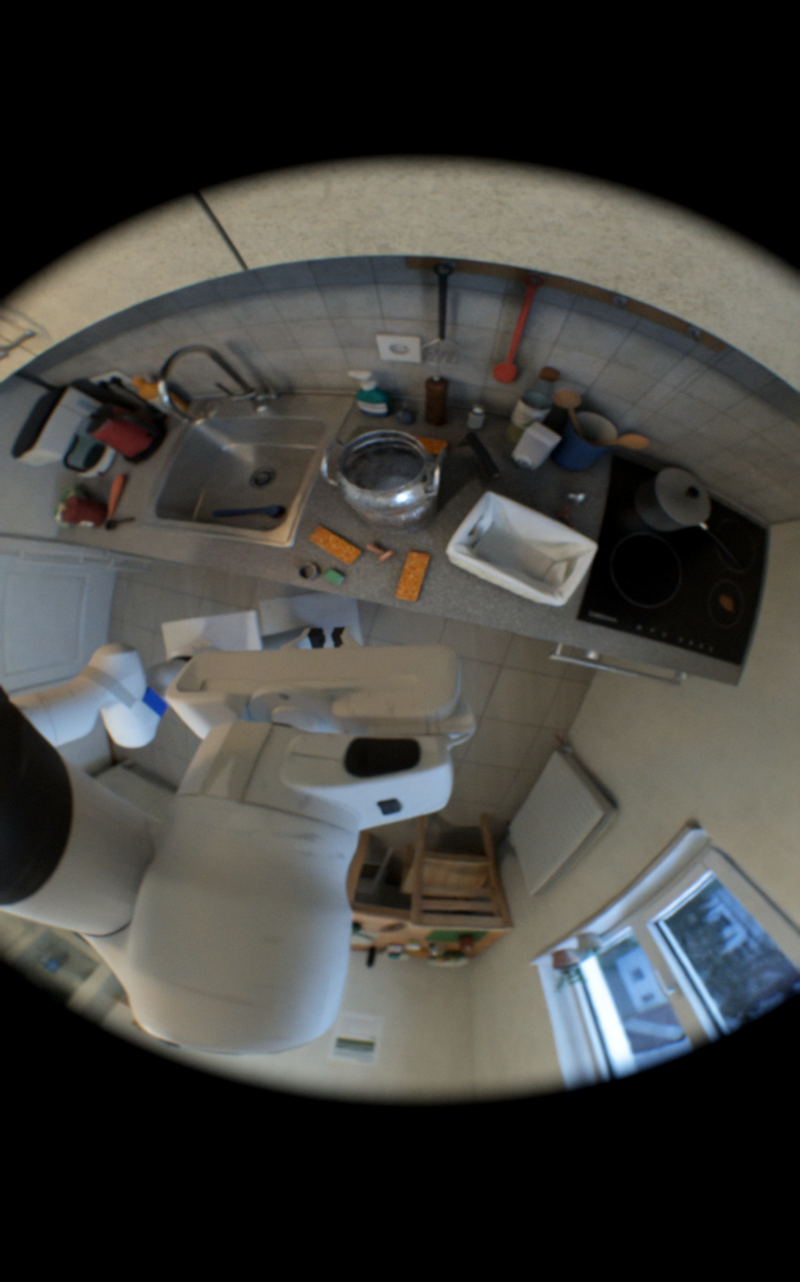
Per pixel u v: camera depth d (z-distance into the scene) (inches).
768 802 16.76
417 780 4.97
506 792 67.81
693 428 17.04
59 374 12.69
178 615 65.74
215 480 33.53
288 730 5.31
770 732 20.60
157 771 71.77
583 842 38.07
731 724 26.41
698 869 20.89
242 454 33.03
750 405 10.92
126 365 15.83
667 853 23.73
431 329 14.60
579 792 45.80
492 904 38.19
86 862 2.04
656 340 9.69
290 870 3.30
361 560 27.55
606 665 35.15
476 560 21.68
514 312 11.31
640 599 26.75
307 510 27.18
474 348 16.20
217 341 15.38
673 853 23.21
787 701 19.80
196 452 29.22
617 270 2.29
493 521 23.88
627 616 26.98
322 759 4.91
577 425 19.73
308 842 3.82
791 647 20.97
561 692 64.54
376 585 27.75
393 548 27.34
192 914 2.04
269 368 20.86
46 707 11.71
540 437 20.43
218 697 6.69
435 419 24.48
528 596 25.72
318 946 2.37
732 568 25.81
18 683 38.86
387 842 70.82
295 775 4.48
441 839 70.10
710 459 19.98
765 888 11.50
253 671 8.20
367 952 42.88
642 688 46.45
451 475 26.38
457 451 26.07
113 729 17.64
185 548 27.96
